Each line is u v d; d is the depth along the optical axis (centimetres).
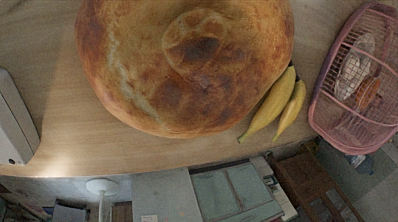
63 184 127.0
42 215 157.6
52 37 10.8
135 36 10.6
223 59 15.8
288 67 19.4
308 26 18.4
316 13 17.4
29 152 13.5
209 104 16.7
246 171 167.7
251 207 132.1
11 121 10.5
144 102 13.3
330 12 17.7
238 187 150.2
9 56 9.5
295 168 177.3
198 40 14.7
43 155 18.0
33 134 14.5
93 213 180.9
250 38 14.8
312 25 18.5
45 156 18.2
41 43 10.6
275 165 181.2
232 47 15.1
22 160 12.3
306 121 33.7
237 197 136.9
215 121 18.0
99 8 8.2
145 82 12.8
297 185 156.4
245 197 141.3
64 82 13.8
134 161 24.4
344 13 18.4
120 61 10.7
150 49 12.6
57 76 13.1
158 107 14.1
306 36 19.4
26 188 114.3
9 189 106.3
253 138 30.2
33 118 14.4
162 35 12.8
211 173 161.4
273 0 11.6
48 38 10.7
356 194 154.5
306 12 17.0
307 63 22.6
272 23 13.2
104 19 8.6
